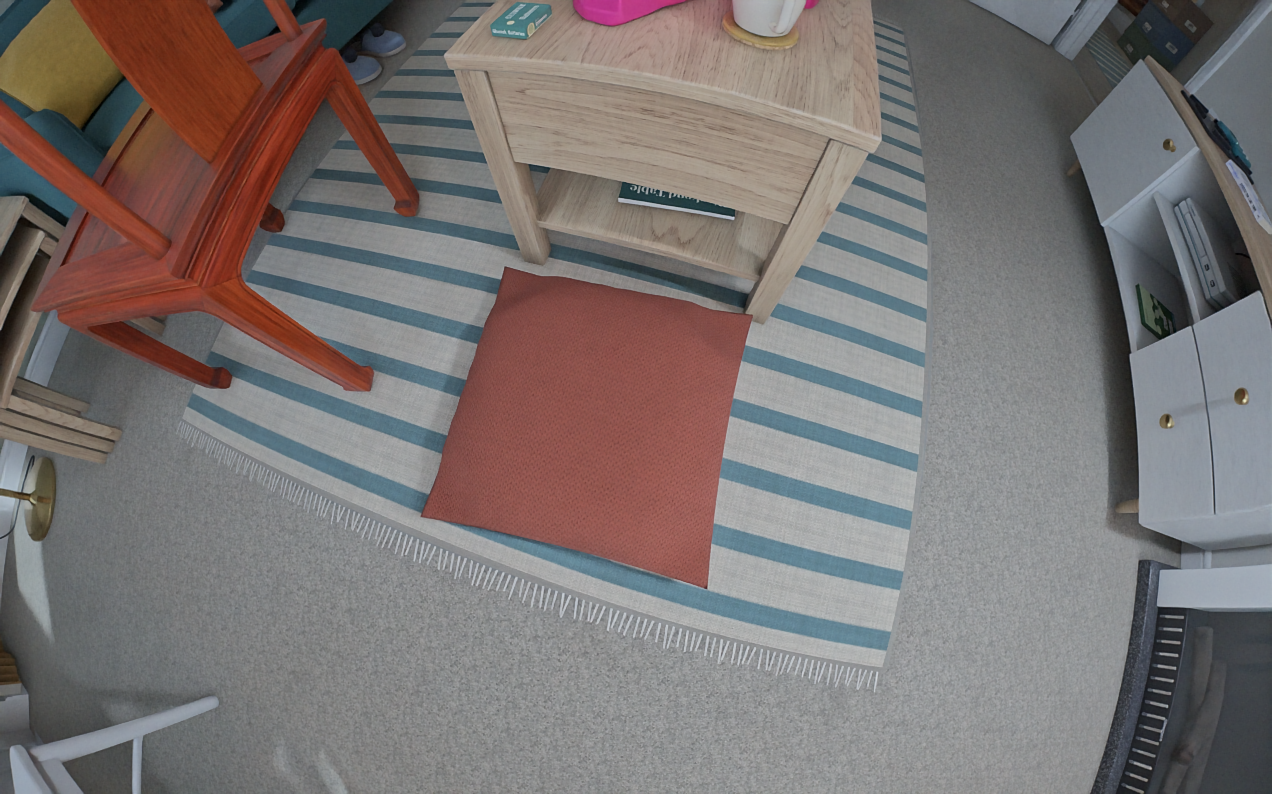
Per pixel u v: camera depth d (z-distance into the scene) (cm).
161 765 51.1
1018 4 120.5
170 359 59.2
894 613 65.6
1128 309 72.0
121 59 18.8
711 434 60.6
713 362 63.0
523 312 63.9
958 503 71.0
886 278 83.5
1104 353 81.0
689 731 60.9
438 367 76.7
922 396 76.4
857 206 88.7
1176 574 56.6
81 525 64.8
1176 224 58.4
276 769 55.1
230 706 57.7
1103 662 60.6
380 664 62.5
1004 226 90.1
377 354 77.4
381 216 86.6
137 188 36.0
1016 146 100.6
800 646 64.4
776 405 75.5
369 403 74.7
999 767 56.3
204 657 60.0
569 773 58.6
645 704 62.1
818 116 37.0
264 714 58.1
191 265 34.0
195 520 67.6
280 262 83.8
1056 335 81.7
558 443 56.9
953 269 85.2
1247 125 41.5
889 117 98.9
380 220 86.3
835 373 77.3
